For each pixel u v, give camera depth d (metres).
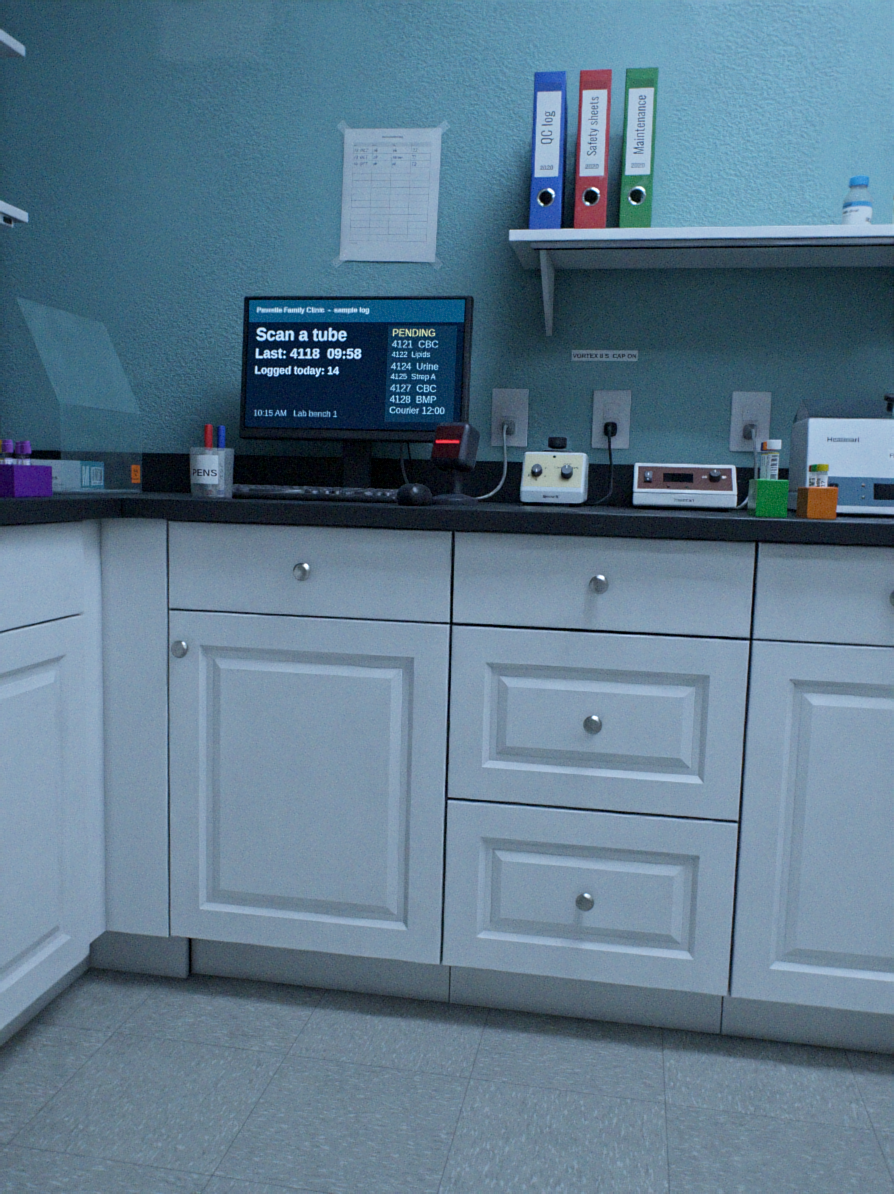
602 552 1.652
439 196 2.247
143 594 1.796
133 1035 1.746
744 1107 1.591
